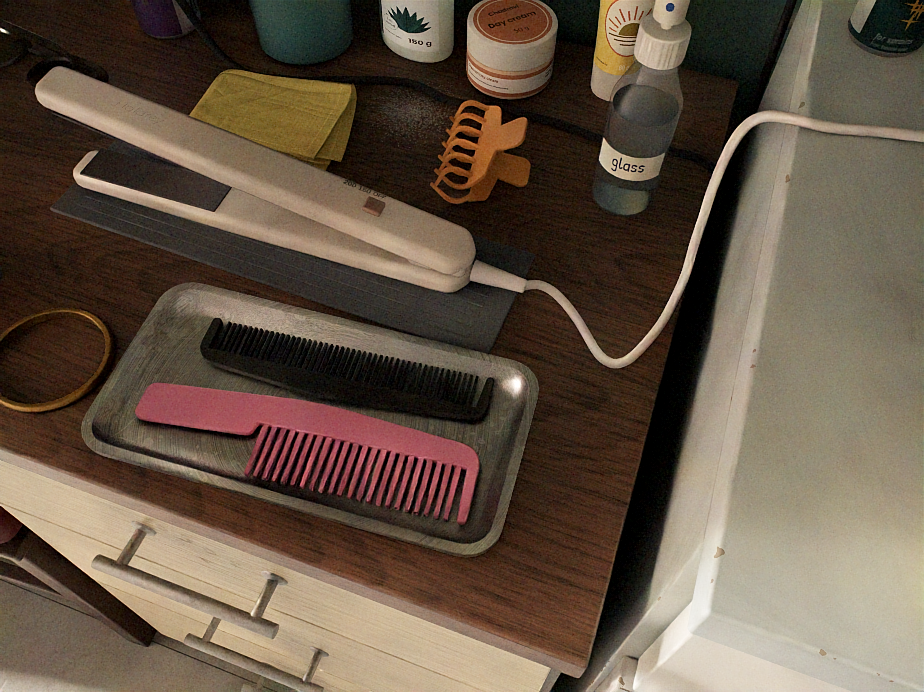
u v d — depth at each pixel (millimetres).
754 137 552
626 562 521
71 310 446
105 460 402
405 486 389
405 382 429
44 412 415
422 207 504
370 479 396
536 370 437
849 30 410
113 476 397
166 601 747
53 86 438
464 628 368
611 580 587
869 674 239
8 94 558
